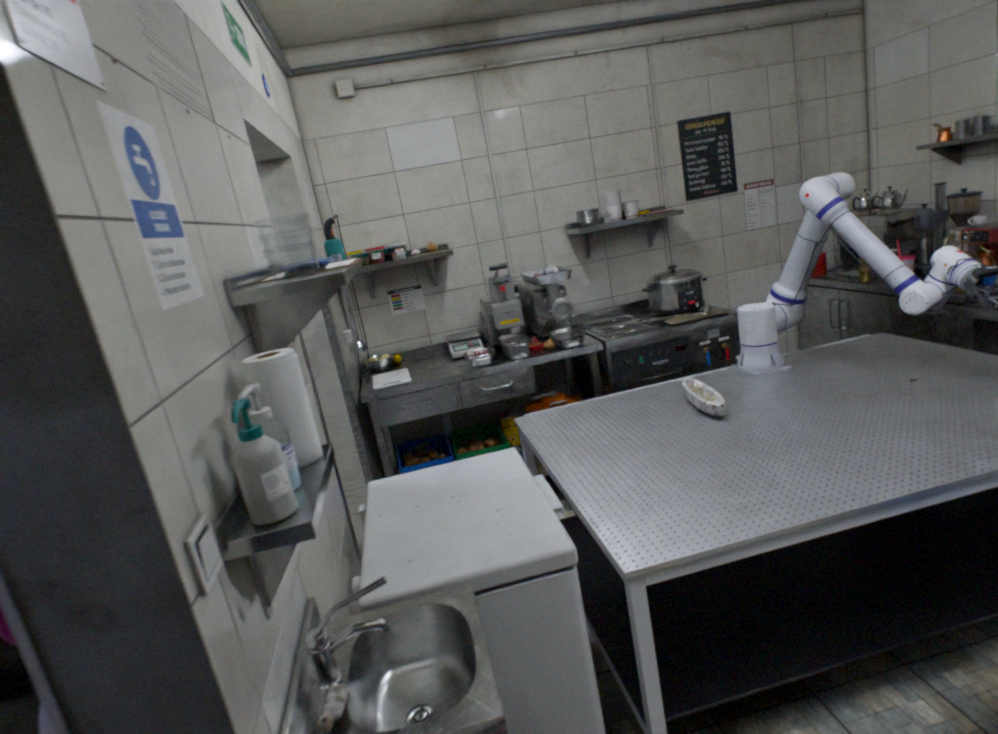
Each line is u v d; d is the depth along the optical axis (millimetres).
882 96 3836
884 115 3853
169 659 783
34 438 700
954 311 2980
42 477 710
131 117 936
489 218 3685
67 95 747
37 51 691
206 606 820
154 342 842
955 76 3346
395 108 3465
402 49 3408
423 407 3170
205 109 1420
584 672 1580
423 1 2985
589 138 3695
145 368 795
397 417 3156
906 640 1809
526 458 2758
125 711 787
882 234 3633
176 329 933
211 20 1697
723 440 2149
